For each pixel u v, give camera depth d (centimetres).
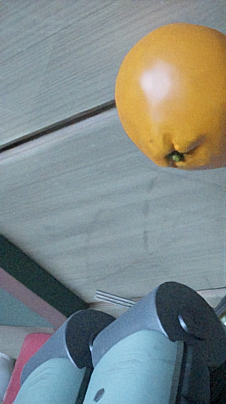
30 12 26.4
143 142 23.6
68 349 10.3
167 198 35.8
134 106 23.1
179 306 9.5
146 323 9.2
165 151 23.0
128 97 23.2
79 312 11.0
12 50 28.7
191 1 23.6
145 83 22.5
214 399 9.6
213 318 9.9
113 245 42.5
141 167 33.9
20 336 66.5
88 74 28.8
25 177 38.1
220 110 22.2
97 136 32.6
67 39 27.2
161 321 9.0
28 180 38.3
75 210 39.9
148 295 9.6
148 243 41.0
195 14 24.1
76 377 9.9
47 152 35.1
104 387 8.4
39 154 35.5
